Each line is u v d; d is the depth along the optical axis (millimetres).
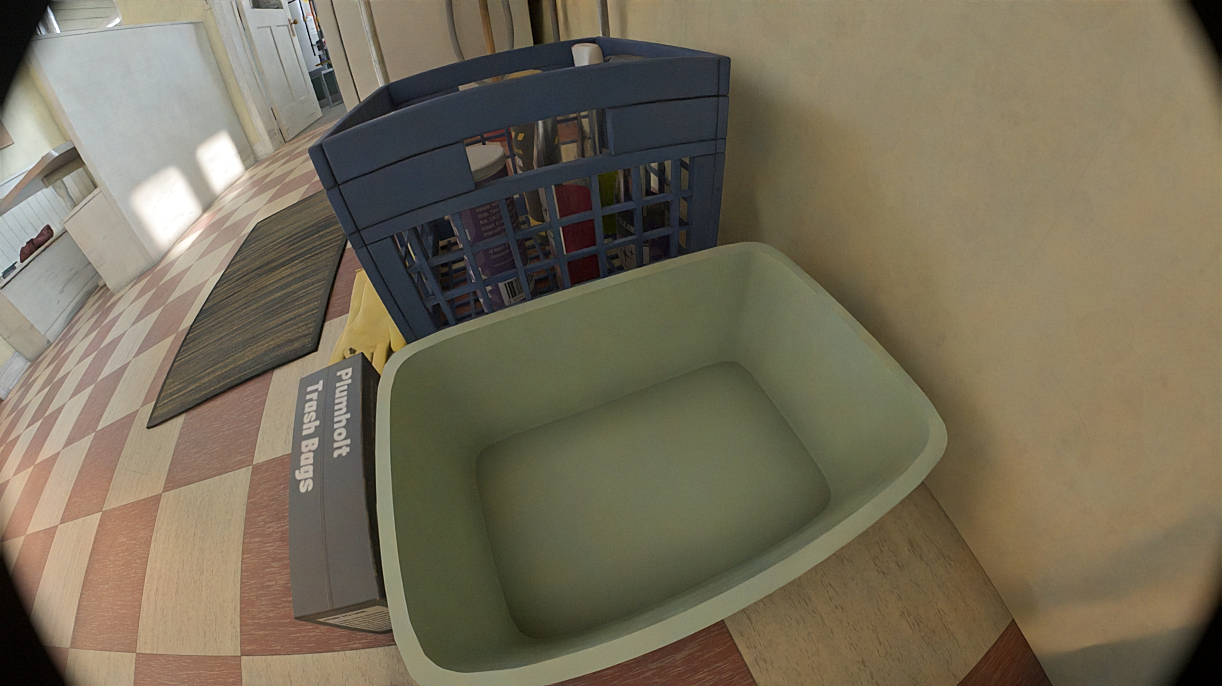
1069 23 72
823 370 287
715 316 358
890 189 246
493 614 221
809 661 198
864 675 180
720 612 140
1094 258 109
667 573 259
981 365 207
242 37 1269
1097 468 116
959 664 161
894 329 287
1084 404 127
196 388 400
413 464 226
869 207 274
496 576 260
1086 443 125
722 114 295
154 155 837
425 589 166
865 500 185
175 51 836
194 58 996
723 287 338
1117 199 87
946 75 160
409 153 227
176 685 122
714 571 257
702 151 315
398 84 407
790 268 299
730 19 325
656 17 448
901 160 226
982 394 209
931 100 180
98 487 249
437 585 179
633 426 353
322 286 550
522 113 241
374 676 192
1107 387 111
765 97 337
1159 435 76
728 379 382
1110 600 88
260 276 613
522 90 230
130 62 571
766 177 389
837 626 213
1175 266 63
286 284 573
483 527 288
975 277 197
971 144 166
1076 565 121
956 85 157
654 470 321
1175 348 67
